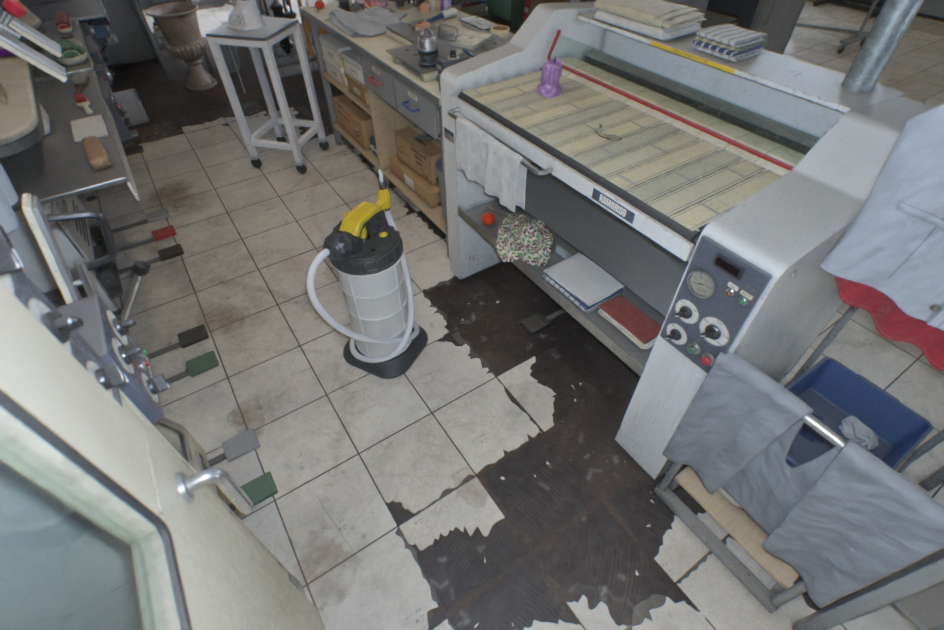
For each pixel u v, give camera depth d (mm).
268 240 2798
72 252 2094
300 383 2087
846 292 1009
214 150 3562
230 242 2786
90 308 834
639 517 1688
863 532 1088
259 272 2601
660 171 1385
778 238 1080
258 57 3172
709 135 1524
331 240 1619
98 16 3382
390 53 2244
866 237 884
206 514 731
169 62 4863
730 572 1559
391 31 2510
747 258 1078
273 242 2784
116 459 507
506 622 1469
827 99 1331
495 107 1696
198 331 2059
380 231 1821
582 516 1692
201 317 2366
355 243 1687
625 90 1751
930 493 1738
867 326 2309
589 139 1524
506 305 2426
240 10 2753
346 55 2810
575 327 2312
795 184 1193
